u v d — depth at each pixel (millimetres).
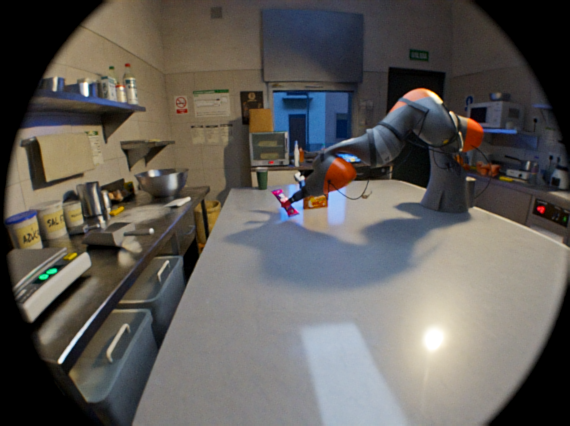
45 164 935
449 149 1122
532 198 1591
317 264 726
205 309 546
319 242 872
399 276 651
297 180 1066
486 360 377
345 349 433
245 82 2805
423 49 2881
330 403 337
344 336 463
